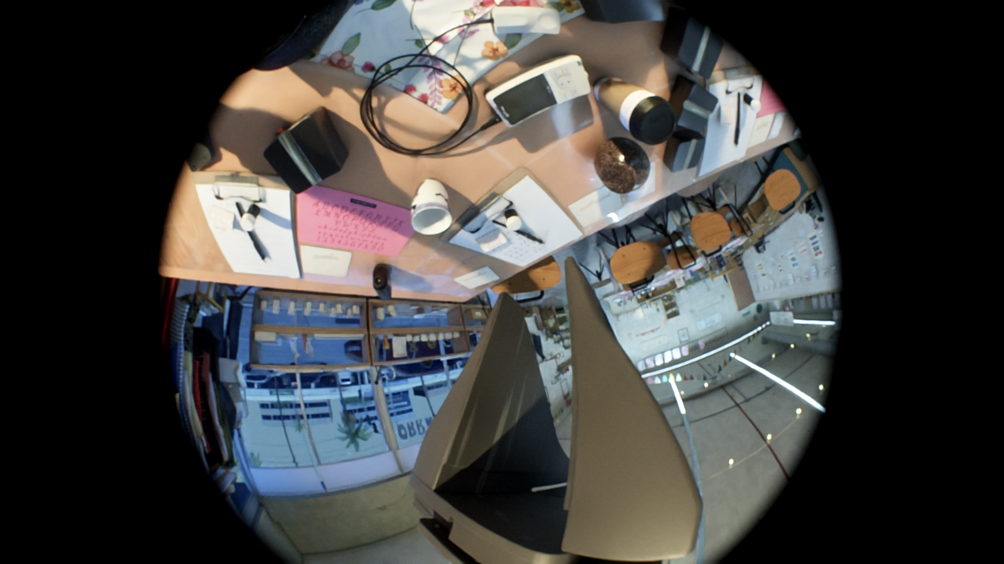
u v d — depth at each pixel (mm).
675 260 1404
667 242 1586
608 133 205
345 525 681
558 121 189
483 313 3616
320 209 208
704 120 97
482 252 502
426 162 220
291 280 324
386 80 88
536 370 80
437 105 142
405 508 1448
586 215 430
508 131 201
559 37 66
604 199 374
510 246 505
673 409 2834
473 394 55
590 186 332
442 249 451
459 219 359
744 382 1609
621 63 82
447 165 236
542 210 383
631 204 403
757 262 1691
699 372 3582
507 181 291
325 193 188
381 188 233
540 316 6125
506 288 874
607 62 87
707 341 4409
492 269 633
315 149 103
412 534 1133
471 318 3422
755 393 1079
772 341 1399
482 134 199
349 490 1076
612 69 96
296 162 100
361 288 509
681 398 2865
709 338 4361
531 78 110
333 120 101
